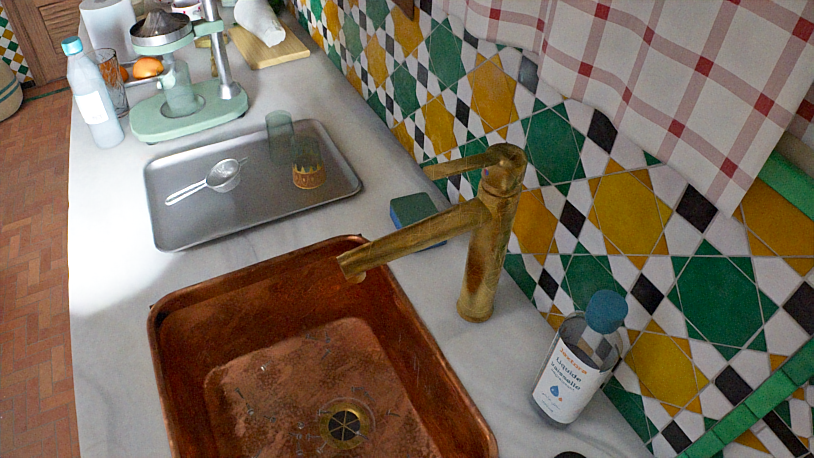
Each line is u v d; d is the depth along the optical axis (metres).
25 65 2.747
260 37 1.171
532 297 0.688
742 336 0.385
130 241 0.752
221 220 0.787
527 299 0.697
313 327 0.869
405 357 0.752
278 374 0.808
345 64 1.087
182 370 0.716
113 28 1.101
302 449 0.722
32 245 1.917
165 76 1.066
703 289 0.412
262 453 0.714
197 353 0.766
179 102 0.994
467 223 0.518
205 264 0.725
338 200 0.830
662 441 0.516
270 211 0.804
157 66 1.109
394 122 0.939
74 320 0.644
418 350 0.692
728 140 0.294
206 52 1.207
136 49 0.840
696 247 0.407
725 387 0.416
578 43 0.379
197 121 0.945
